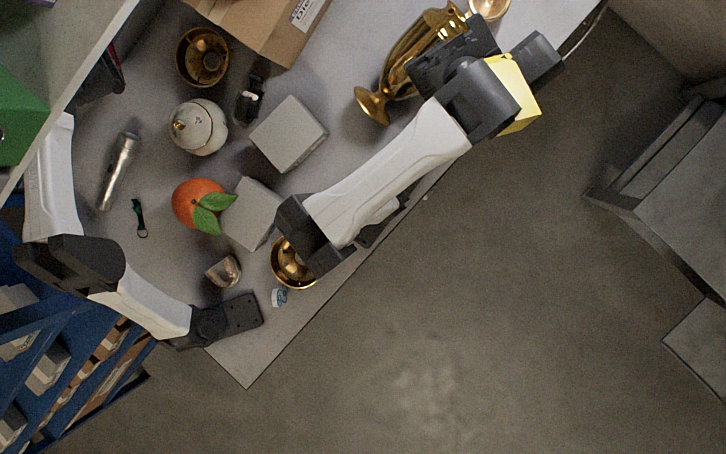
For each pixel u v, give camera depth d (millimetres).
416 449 2041
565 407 1921
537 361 1919
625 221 1651
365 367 2040
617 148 1788
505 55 604
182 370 2183
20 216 1239
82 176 1152
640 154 1643
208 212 1012
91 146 1140
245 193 1022
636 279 1826
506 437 1972
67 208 755
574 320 1879
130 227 1146
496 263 1905
